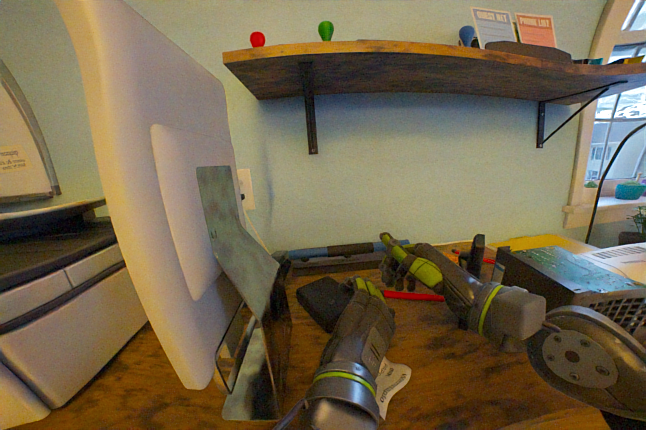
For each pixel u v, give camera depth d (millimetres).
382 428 178
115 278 275
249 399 212
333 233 600
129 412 182
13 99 425
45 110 450
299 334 317
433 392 208
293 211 577
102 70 84
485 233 628
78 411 181
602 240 679
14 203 514
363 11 449
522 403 172
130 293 301
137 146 107
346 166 552
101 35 81
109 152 96
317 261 503
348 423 129
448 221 610
